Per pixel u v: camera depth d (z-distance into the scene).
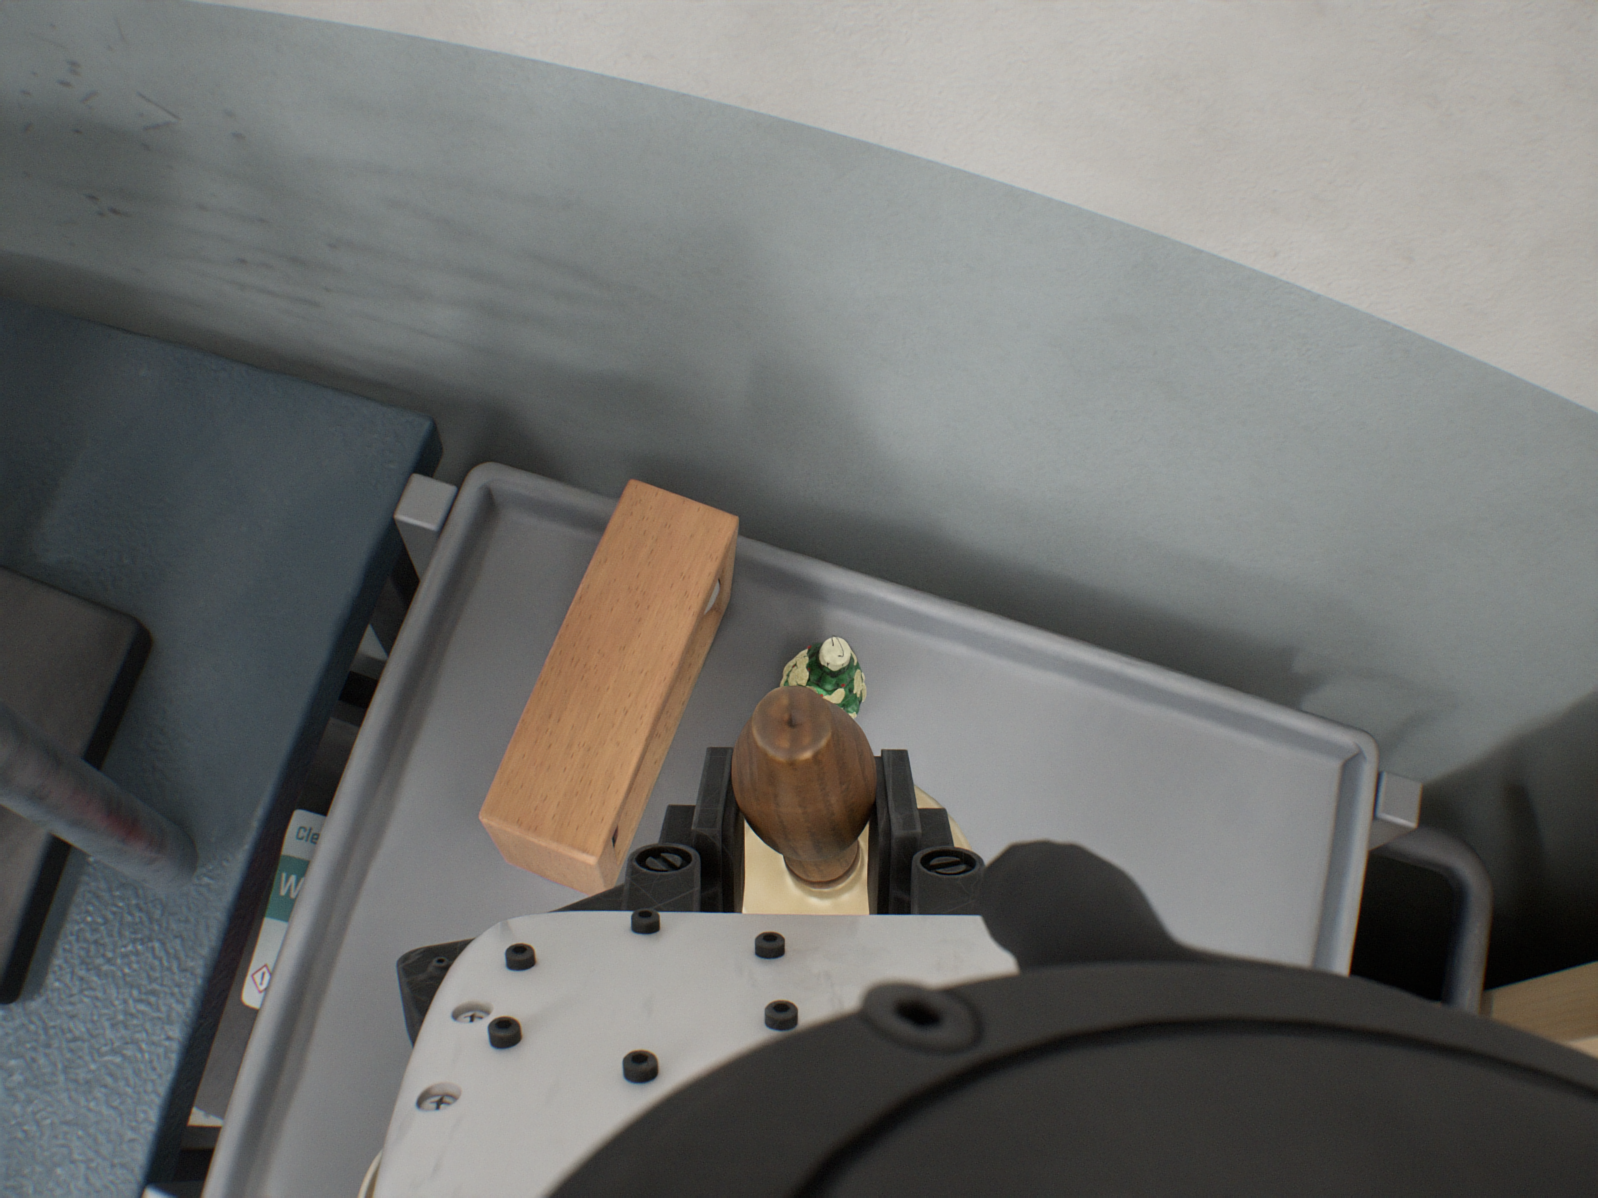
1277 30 0.353
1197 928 0.565
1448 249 0.410
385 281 0.619
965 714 0.590
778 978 0.160
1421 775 0.818
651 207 0.518
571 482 0.773
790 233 0.512
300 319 0.675
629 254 0.552
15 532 0.593
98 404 0.625
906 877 0.219
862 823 0.233
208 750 0.568
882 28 0.400
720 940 0.172
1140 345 0.515
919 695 0.591
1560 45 0.316
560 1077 0.138
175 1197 0.446
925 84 0.419
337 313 0.659
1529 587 0.581
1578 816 0.807
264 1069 0.474
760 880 0.299
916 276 0.516
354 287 0.631
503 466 0.585
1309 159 0.396
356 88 0.486
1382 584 0.622
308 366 0.724
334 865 0.510
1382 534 0.583
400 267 0.604
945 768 0.579
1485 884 0.610
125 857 0.478
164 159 0.559
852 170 0.468
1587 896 0.944
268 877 0.581
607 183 0.510
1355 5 0.334
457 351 0.666
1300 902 0.575
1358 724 0.775
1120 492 0.619
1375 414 0.506
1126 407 0.556
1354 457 0.537
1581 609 0.582
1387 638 0.669
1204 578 0.670
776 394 0.625
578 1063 0.141
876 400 0.607
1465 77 0.342
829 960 0.166
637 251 0.549
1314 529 0.597
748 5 0.404
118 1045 0.510
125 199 0.599
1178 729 0.600
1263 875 0.578
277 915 1.076
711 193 0.501
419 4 0.434
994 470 0.634
